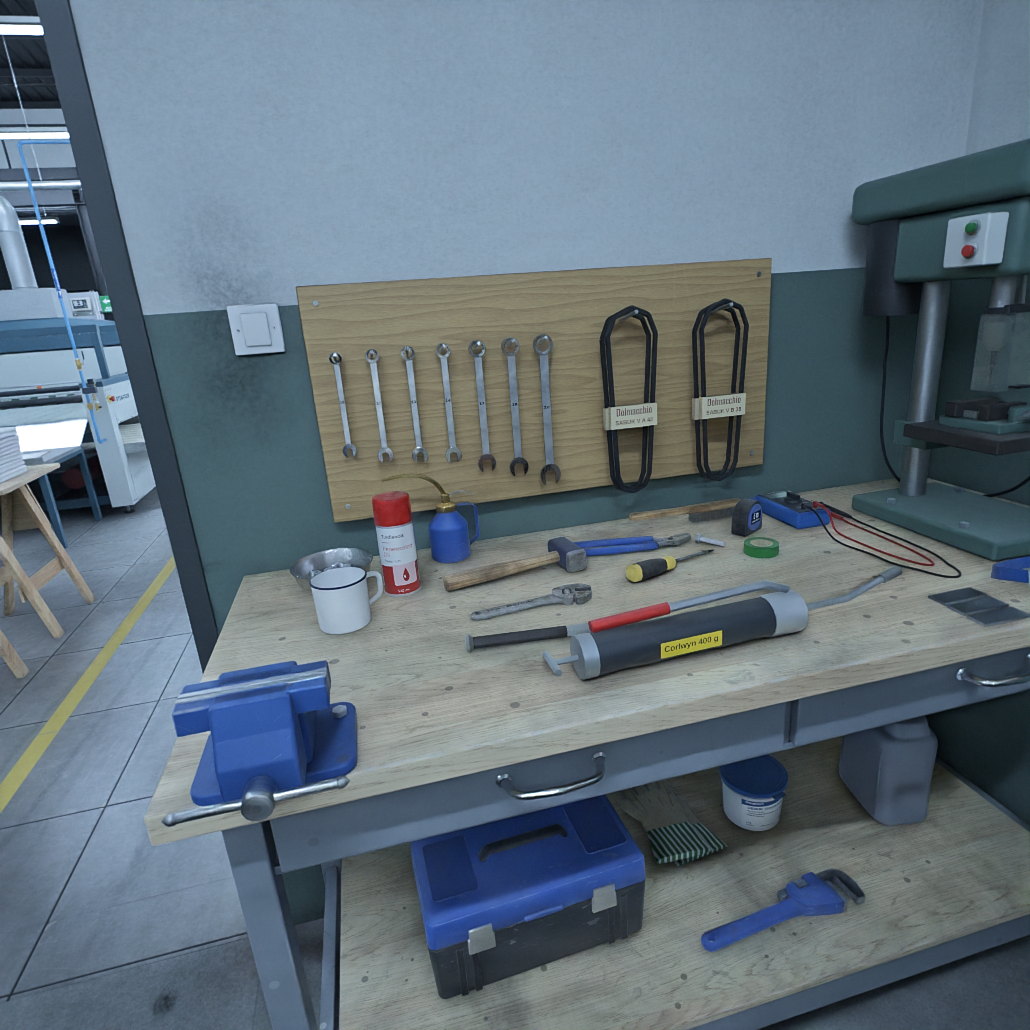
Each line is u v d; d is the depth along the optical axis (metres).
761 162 1.316
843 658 0.851
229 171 1.097
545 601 1.057
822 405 1.511
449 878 1.134
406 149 1.153
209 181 1.094
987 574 1.060
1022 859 1.301
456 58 1.133
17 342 6.784
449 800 0.812
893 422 1.574
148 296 1.118
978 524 1.178
